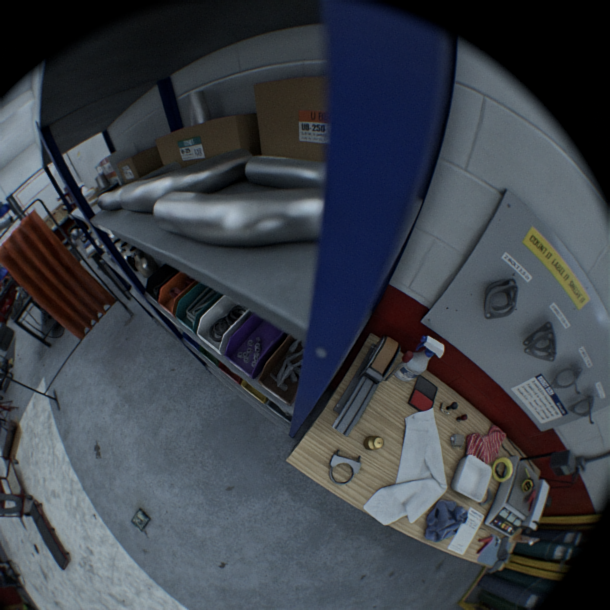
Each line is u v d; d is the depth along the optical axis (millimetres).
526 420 380
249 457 1443
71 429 1584
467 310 407
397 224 56
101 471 1389
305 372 235
